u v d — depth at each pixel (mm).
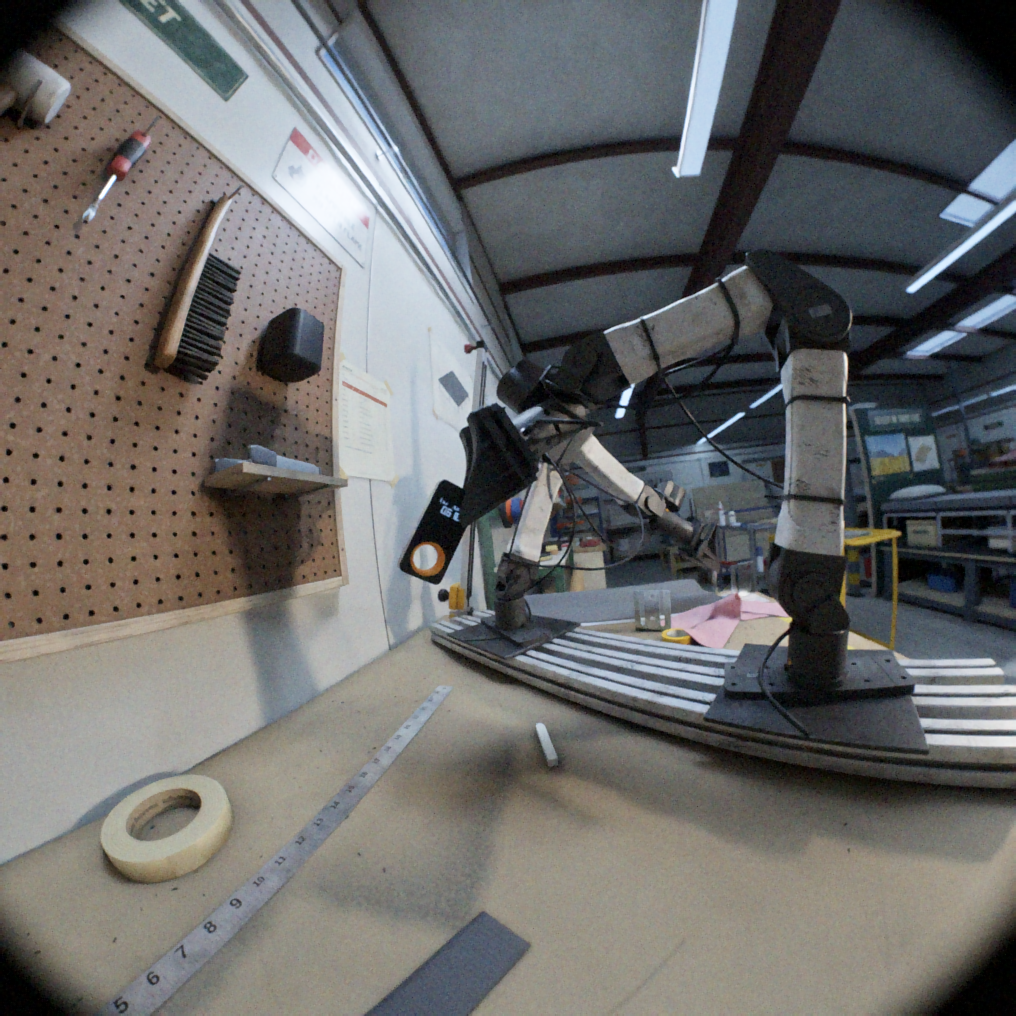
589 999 57
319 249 513
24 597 109
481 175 1682
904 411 1792
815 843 101
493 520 1715
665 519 693
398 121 1019
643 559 7177
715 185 1698
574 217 2235
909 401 5164
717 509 4188
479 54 847
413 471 927
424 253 1150
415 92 1051
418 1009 53
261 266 381
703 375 5857
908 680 148
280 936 81
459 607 806
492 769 275
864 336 3534
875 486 1920
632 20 578
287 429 458
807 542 216
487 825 200
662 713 286
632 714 316
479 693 452
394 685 494
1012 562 630
